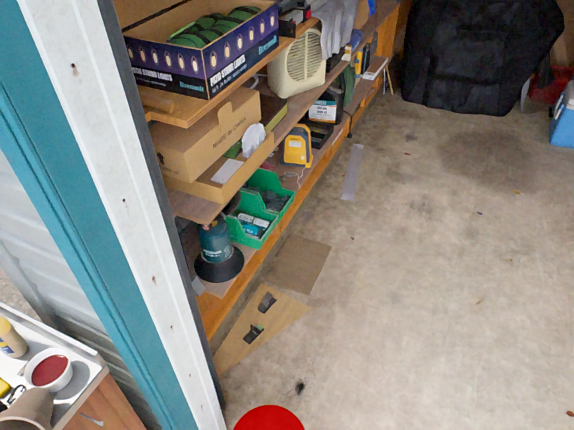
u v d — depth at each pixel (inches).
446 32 132.18
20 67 21.29
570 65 150.38
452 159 123.78
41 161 24.02
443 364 76.28
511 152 125.95
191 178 43.34
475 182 115.52
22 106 21.96
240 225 54.81
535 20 121.56
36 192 25.20
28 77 21.82
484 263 93.89
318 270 92.43
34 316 85.44
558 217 104.58
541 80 135.64
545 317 83.25
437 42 133.67
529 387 72.87
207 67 35.47
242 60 40.35
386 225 103.48
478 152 126.25
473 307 85.28
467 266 93.32
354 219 105.28
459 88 140.18
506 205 108.24
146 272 35.41
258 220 58.98
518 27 123.58
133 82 31.22
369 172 119.73
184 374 47.74
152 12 39.87
